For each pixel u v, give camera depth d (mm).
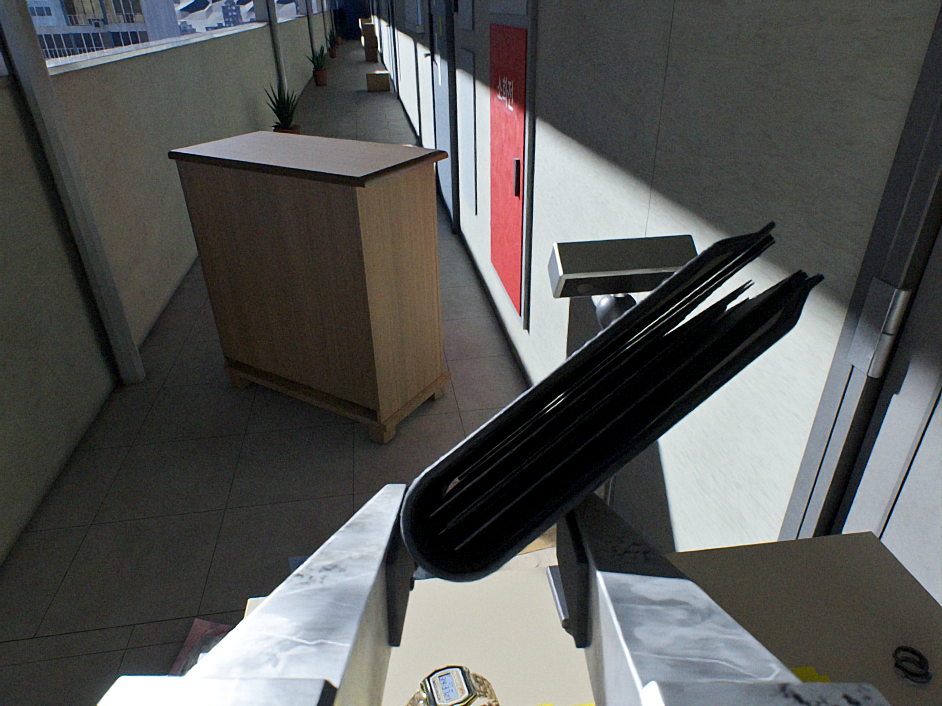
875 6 662
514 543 114
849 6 697
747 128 906
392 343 2129
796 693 68
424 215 2105
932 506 655
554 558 1361
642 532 1455
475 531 119
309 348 2227
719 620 89
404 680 493
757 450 957
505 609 548
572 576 118
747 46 888
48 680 1484
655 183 1219
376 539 116
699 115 1033
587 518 123
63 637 1585
